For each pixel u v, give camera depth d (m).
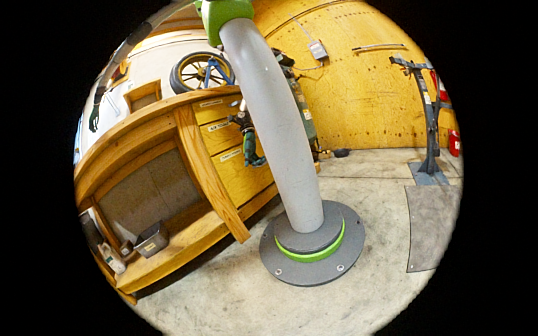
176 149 0.885
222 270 0.475
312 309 0.197
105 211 0.284
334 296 0.214
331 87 1.165
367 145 1.194
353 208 0.583
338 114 1.297
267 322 0.179
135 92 0.417
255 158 0.532
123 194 0.497
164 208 0.792
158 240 0.407
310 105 1.503
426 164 0.337
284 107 0.293
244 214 0.696
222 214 0.580
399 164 0.652
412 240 0.177
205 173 0.529
